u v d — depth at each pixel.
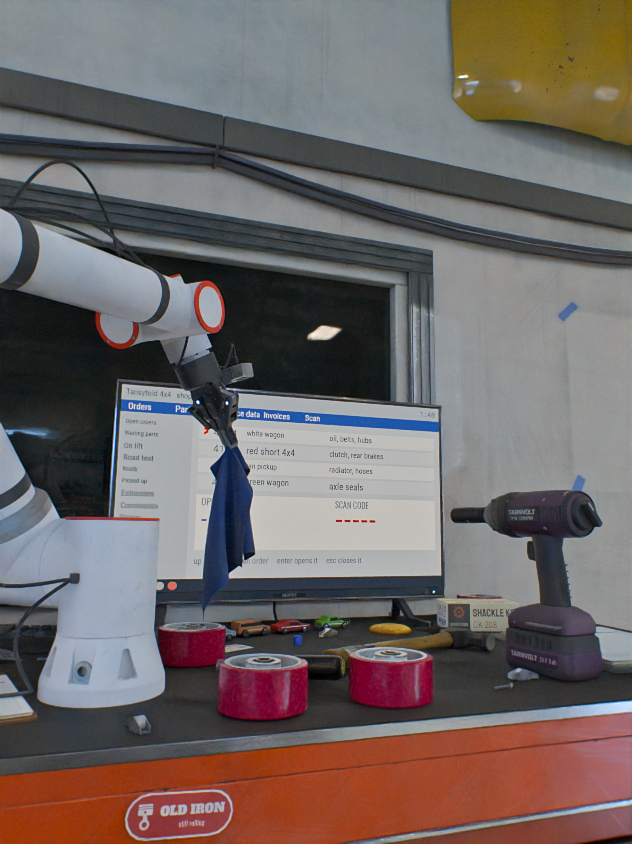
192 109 1.837
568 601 0.930
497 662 1.003
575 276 2.238
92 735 0.634
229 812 0.623
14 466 0.815
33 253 0.691
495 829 0.745
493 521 1.031
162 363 4.612
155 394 1.293
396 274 2.018
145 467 1.265
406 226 2.026
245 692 0.690
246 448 1.337
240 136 1.875
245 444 1.338
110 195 1.749
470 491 1.975
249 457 1.336
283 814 0.640
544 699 0.790
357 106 2.043
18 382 4.951
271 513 1.334
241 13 1.957
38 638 1.070
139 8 1.851
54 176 1.708
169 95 1.841
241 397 1.350
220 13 1.934
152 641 0.803
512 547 1.993
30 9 1.748
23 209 0.713
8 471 0.805
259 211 1.885
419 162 2.067
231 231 1.827
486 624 1.302
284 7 2.010
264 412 1.361
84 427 5.059
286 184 1.892
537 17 2.159
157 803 0.604
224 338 3.972
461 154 2.149
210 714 0.709
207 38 1.908
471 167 2.154
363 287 2.049
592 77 2.126
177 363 1.136
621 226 2.313
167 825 0.604
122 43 1.819
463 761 0.710
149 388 1.291
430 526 1.448
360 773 0.671
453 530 1.936
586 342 2.210
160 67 1.845
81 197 1.704
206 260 1.856
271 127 1.912
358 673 0.761
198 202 1.828
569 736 0.758
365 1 2.115
